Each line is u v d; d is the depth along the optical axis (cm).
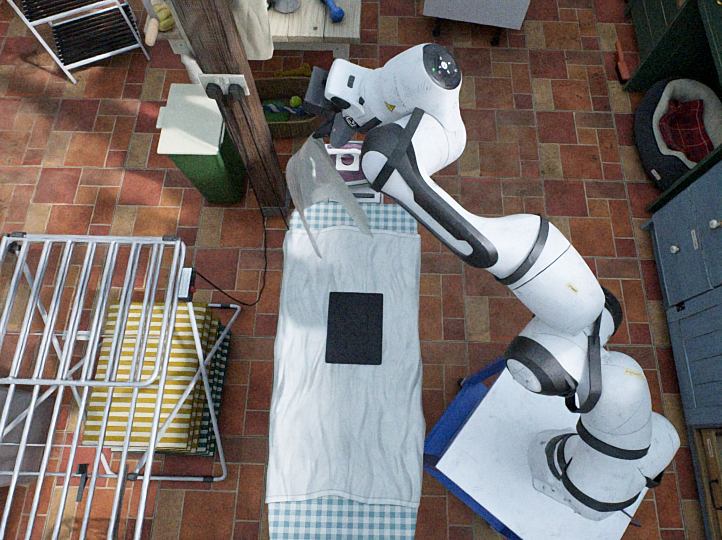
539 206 247.6
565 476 88.2
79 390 213.5
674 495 202.3
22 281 230.2
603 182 252.9
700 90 248.9
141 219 242.0
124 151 255.3
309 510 116.1
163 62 275.6
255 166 200.7
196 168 210.0
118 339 133.3
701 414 193.3
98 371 176.7
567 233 242.7
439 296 230.7
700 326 196.2
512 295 231.2
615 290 232.8
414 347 129.0
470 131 262.5
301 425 122.4
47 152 254.5
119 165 252.4
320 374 126.8
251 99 165.7
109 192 246.9
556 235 67.8
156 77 271.9
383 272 136.6
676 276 211.7
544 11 292.7
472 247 66.2
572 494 86.1
